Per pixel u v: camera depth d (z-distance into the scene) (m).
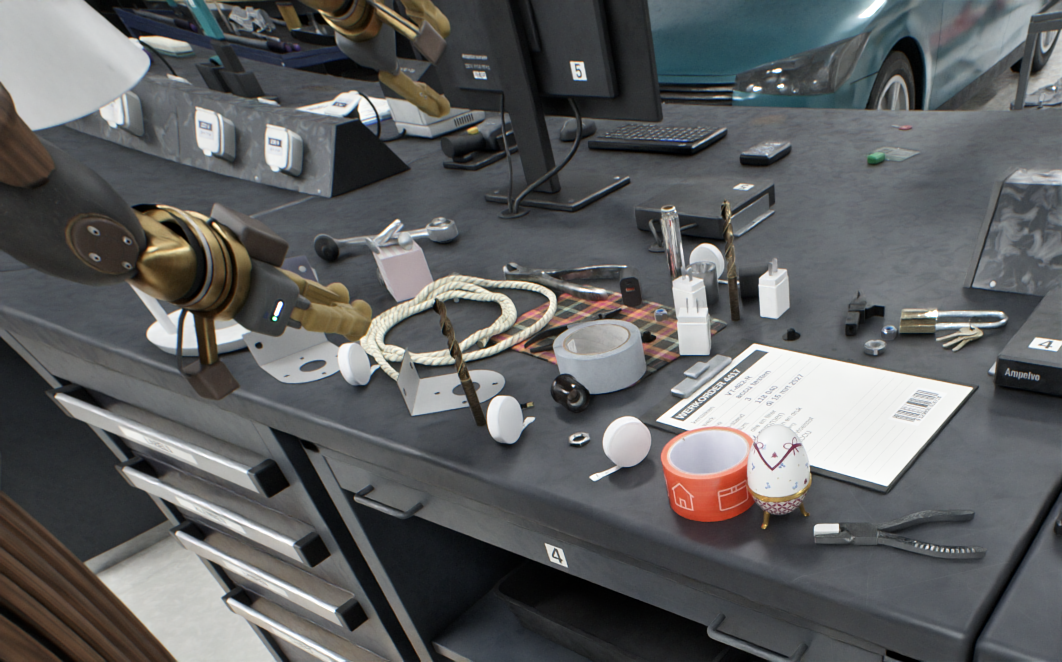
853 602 0.672
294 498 1.277
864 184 1.451
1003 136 1.556
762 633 0.820
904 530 0.729
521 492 0.851
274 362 1.138
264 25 4.073
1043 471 0.772
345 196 1.724
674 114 1.983
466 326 1.172
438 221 1.426
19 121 0.502
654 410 0.933
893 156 1.537
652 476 0.838
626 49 1.366
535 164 1.542
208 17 2.275
